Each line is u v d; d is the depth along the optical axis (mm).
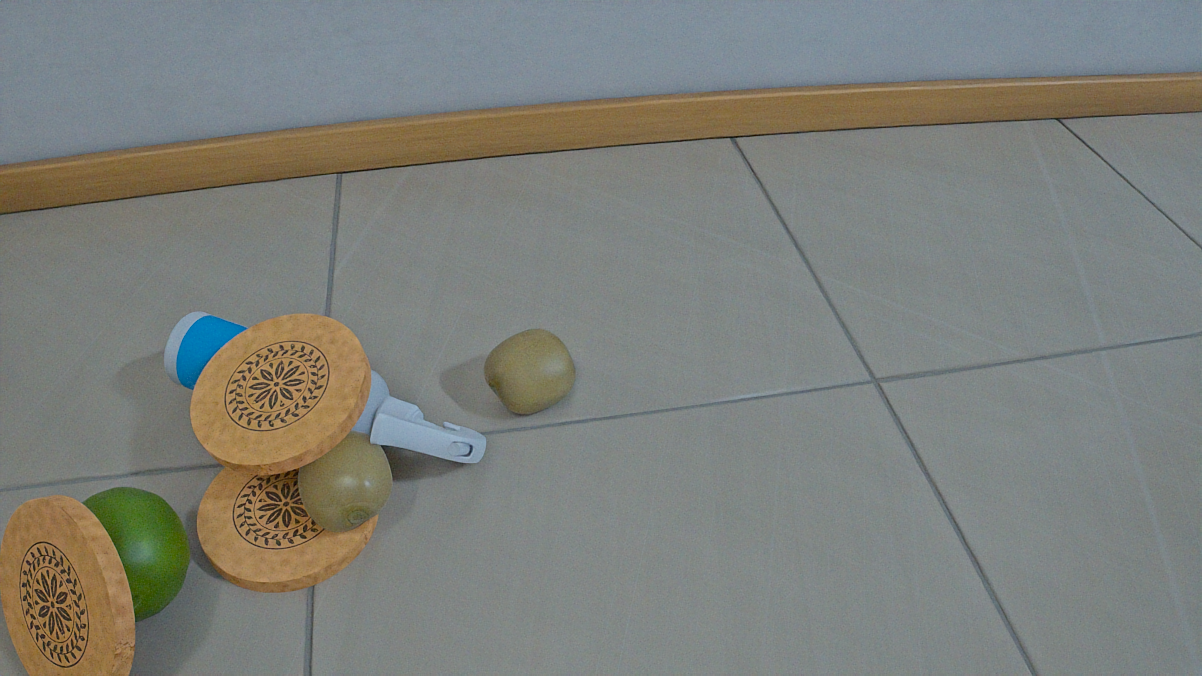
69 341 544
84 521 342
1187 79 778
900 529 441
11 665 376
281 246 621
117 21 589
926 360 537
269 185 683
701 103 711
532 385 479
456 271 600
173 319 561
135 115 639
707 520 446
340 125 674
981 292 588
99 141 647
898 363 535
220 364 443
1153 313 573
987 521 445
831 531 441
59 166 639
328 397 422
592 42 673
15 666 375
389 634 396
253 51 625
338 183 688
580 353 539
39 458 469
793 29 694
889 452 480
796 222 647
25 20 574
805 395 513
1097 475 467
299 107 663
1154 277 603
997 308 575
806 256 616
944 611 405
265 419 417
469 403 508
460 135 692
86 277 595
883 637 395
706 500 456
